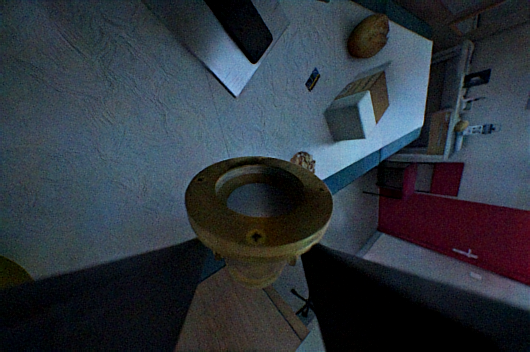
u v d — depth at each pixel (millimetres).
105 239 212
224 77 261
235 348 240
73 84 177
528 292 1615
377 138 669
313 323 1735
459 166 1732
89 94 185
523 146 1425
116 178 210
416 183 2148
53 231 185
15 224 169
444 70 1644
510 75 1366
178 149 247
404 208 2414
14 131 160
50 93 169
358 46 427
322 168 473
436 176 1887
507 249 1731
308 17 357
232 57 263
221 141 284
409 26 692
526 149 1418
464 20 943
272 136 348
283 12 306
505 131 1474
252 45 270
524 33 1262
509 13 981
